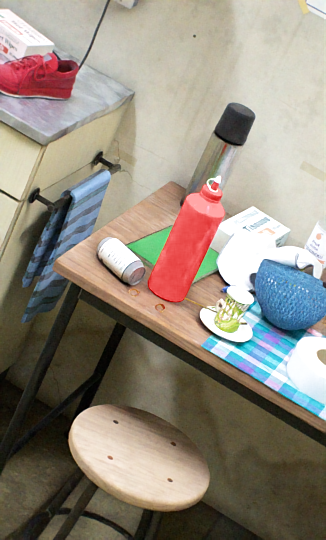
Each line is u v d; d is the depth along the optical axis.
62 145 3.099
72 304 2.909
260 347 2.872
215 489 3.624
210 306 2.899
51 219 3.170
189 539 3.495
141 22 3.313
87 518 3.405
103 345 3.614
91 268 2.870
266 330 2.943
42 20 3.402
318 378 2.766
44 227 3.302
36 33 3.267
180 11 3.271
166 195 3.304
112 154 3.443
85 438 2.882
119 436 2.935
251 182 3.335
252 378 2.768
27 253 3.290
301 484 3.530
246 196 3.350
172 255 2.840
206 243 2.830
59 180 3.214
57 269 2.851
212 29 3.256
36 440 3.583
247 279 3.038
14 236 3.134
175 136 3.369
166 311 2.845
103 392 3.657
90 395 3.581
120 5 3.319
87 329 3.617
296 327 2.934
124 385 3.628
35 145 2.996
